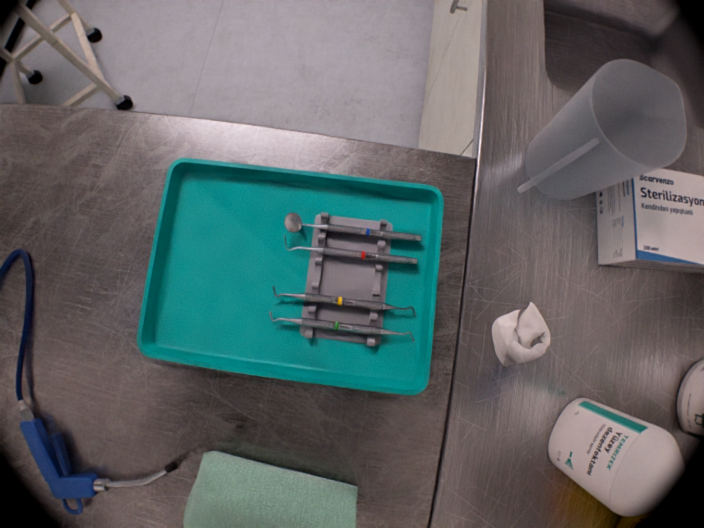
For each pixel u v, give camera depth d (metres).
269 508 0.341
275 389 0.407
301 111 1.424
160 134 0.456
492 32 0.476
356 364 0.409
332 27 1.483
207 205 0.439
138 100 1.441
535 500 0.384
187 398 0.406
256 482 0.357
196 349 0.413
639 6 0.639
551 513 0.381
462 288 0.430
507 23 0.479
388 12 1.494
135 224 0.438
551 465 0.390
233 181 0.443
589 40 0.720
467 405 0.403
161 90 1.446
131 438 0.398
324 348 0.412
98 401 0.405
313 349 0.412
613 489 0.271
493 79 0.465
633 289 0.421
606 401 0.400
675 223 0.362
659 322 0.414
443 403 0.403
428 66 1.319
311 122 1.416
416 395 0.405
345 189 0.440
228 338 0.414
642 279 0.423
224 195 0.441
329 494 0.360
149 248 0.433
